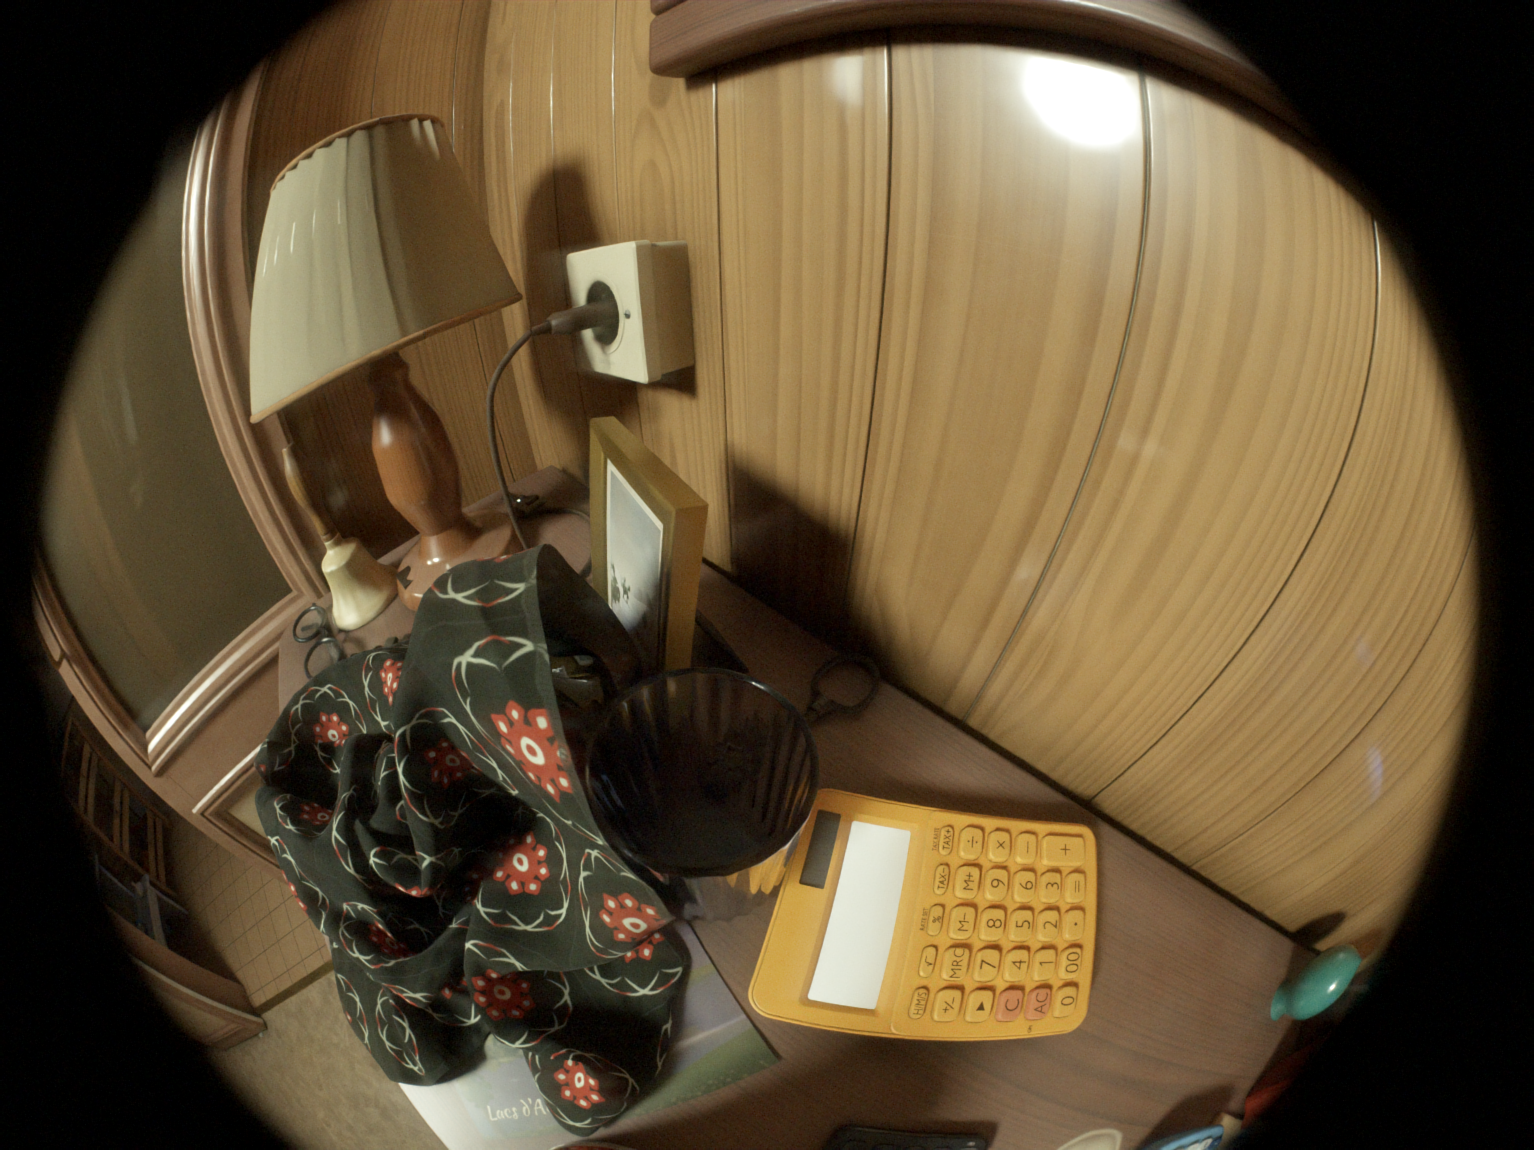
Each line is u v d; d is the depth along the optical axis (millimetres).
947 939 135
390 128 90
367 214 111
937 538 200
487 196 306
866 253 147
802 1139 83
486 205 315
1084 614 161
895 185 120
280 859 98
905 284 145
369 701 183
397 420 230
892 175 118
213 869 470
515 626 102
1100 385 114
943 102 84
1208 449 93
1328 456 52
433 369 384
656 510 155
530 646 100
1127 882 149
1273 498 78
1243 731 111
